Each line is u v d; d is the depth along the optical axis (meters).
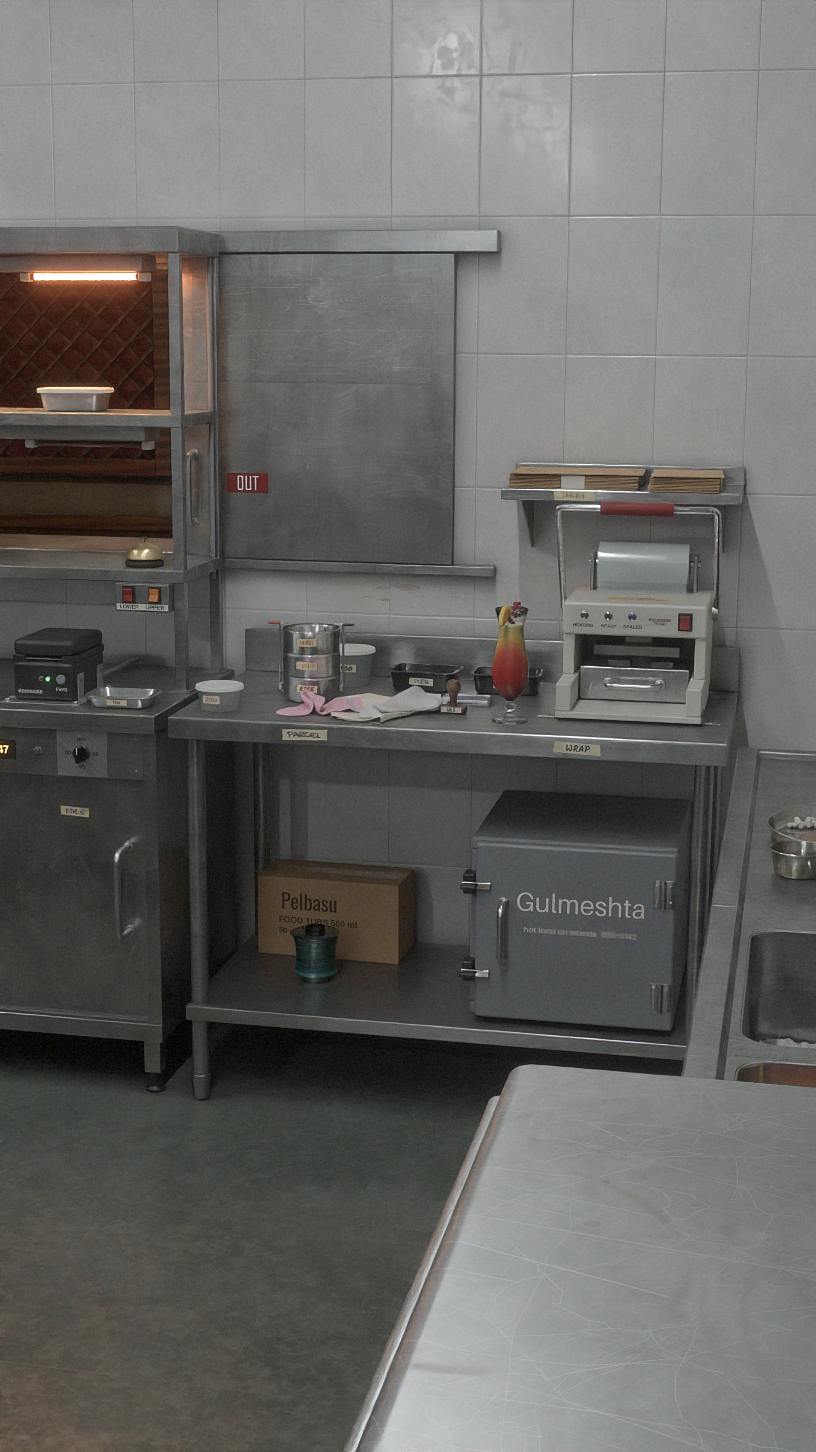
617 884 3.860
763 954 2.557
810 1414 0.326
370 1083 4.228
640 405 4.202
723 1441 0.318
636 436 4.217
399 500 4.319
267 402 4.336
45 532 6.076
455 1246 0.386
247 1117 4.041
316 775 4.529
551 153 4.134
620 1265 0.378
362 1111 4.076
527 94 4.119
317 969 4.202
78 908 4.123
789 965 2.561
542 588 4.328
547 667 4.323
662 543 4.118
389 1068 4.315
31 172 4.380
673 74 4.049
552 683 4.329
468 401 4.278
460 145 4.170
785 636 4.237
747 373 4.141
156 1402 2.961
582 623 3.975
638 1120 0.448
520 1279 0.373
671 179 4.093
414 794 4.488
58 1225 3.546
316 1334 3.167
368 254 4.223
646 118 4.079
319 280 4.255
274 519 4.388
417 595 4.391
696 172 4.079
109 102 4.310
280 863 4.486
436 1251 0.405
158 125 4.298
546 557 4.312
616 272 4.155
